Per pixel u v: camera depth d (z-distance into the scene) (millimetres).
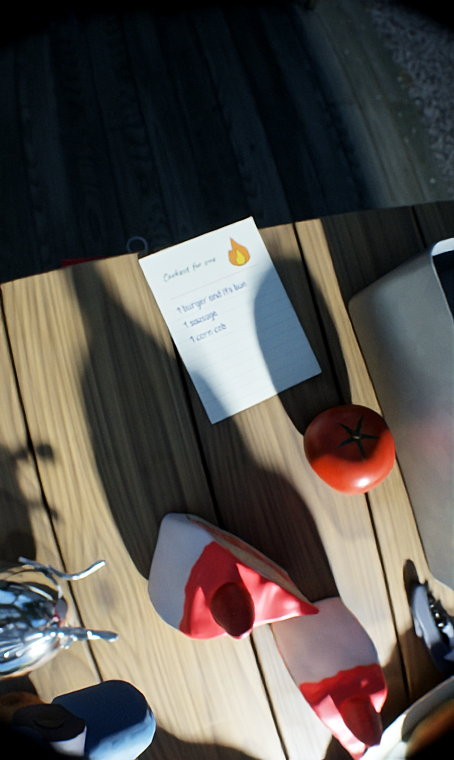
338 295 303
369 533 291
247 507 278
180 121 1200
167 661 259
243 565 210
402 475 299
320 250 303
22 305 265
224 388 280
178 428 275
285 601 214
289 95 1275
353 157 1287
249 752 261
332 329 299
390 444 243
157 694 256
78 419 265
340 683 216
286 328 291
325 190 1258
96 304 273
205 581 208
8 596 190
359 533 289
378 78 1343
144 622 260
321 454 243
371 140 1310
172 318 279
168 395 276
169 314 278
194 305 282
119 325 274
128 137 1169
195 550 221
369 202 1280
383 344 265
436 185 1335
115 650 255
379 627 286
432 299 202
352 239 309
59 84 1148
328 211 1256
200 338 281
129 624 258
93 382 268
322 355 296
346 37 1343
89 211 1130
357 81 1325
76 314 270
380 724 192
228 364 282
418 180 1324
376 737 181
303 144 1261
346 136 1291
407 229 318
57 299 269
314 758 268
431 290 201
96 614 255
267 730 265
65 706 69
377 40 1367
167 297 279
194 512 272
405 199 1306
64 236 1113
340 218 309
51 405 263
